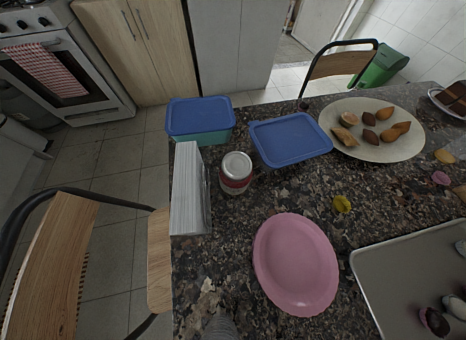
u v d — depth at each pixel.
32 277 0.230
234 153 0.274
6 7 0.673
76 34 0.851
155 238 0.534
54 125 1.324
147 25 0.959
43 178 1.126
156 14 0.922
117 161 1.210
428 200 0.323
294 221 0.273
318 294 0.218
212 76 1.418
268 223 0.267
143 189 1.087
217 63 1.320
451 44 1.053
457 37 1.016
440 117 0.470
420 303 0.229
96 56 1.008
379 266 0.258
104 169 1.171
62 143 1.306
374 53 0.650
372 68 1.440
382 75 1.389
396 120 0.442
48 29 0.758
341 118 0.426
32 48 0.756
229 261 0.265
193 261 0.265
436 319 0.202
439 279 0.245
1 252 0.198
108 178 1.131
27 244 0.887
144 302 0.760
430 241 0.278
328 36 1.906
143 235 0.928
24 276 0.220
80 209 0.336
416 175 0.356
